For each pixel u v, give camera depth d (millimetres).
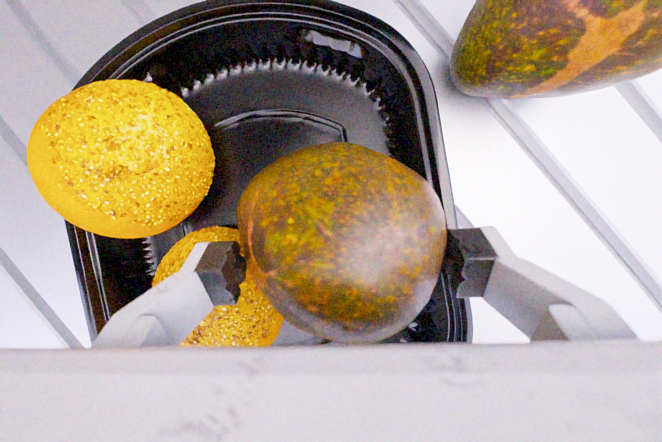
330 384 50
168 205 131
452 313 129
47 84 168
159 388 53
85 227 124
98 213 118
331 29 126
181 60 143
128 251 156
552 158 154
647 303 154
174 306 87
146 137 119
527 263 78
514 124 159
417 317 158
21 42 168
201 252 98
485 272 85
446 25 153
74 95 115
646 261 153
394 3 154
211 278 93
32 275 175
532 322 77
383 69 134
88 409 51
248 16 128
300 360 55
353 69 150
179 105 134
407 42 119
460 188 157
